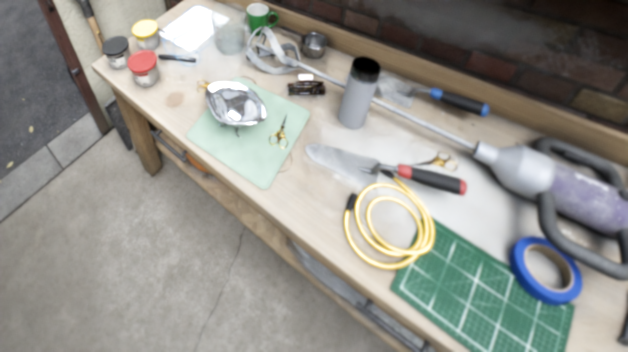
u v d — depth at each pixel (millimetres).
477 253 541
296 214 656
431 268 538
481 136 729
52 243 1304
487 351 427
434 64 838
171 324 1041
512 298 475
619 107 597
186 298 1100
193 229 1295
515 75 732
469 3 734
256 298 1076
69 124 1825
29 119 1891
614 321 403
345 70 966
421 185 663
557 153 660
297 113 861
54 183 1533
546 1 622
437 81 842
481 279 508
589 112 643
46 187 1519
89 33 1463
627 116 593
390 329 534
